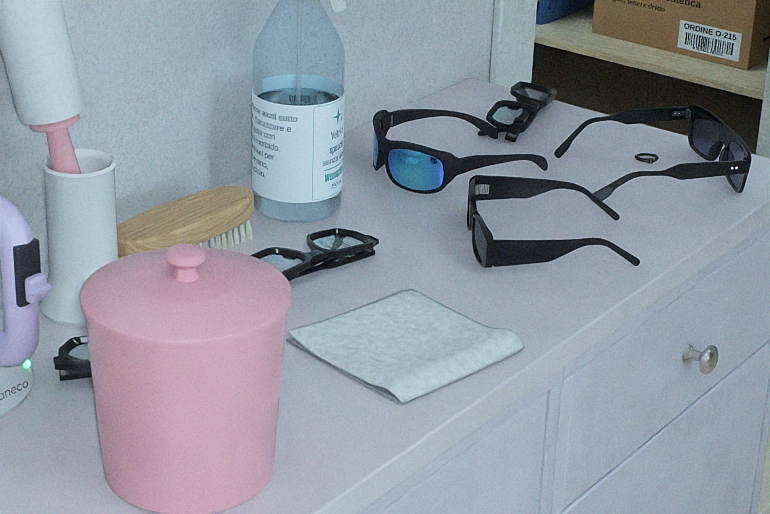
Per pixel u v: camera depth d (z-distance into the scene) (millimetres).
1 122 1351
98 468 1153
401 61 1778
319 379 1273
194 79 1523
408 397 1243
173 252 1082
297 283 1416
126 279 1094
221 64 1547
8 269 1134
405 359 1292
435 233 1514
